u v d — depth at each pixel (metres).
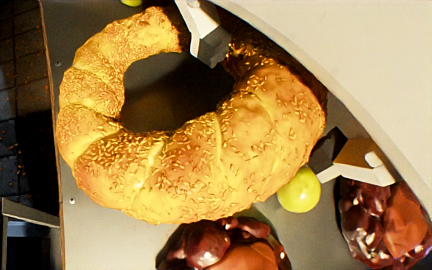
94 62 0.121
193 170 0.072
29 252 0.797
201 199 0.073
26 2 1.231
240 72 0.074
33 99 1.134
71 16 0.195
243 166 0.062
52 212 1.040
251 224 0.106
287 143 0.053
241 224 0.110
